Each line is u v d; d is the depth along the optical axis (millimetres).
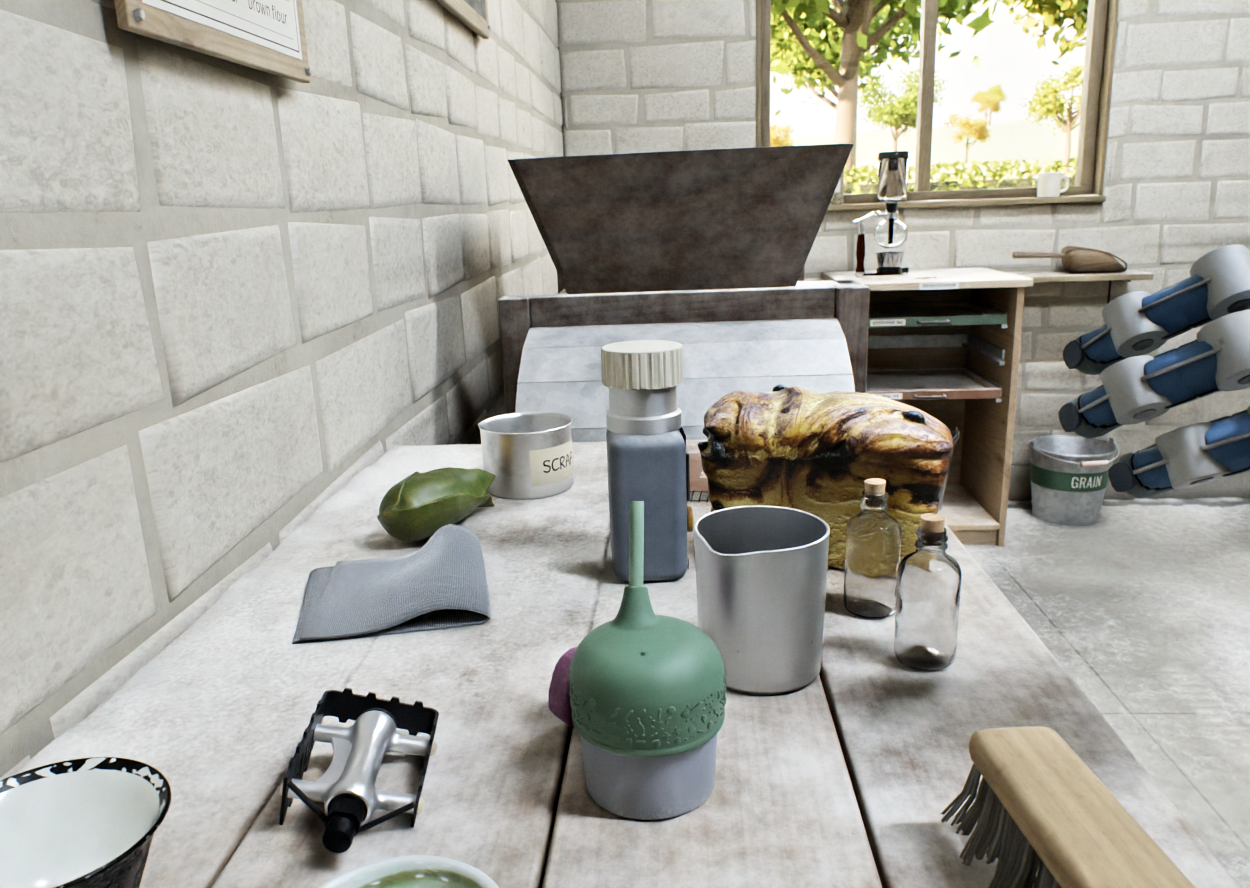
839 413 738
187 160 758
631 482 741
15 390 554
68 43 607
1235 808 1761
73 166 612
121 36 670
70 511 605
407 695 609
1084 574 2856
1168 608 2603
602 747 465
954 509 3245
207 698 613
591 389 1374
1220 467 420
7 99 549
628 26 3202
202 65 784
